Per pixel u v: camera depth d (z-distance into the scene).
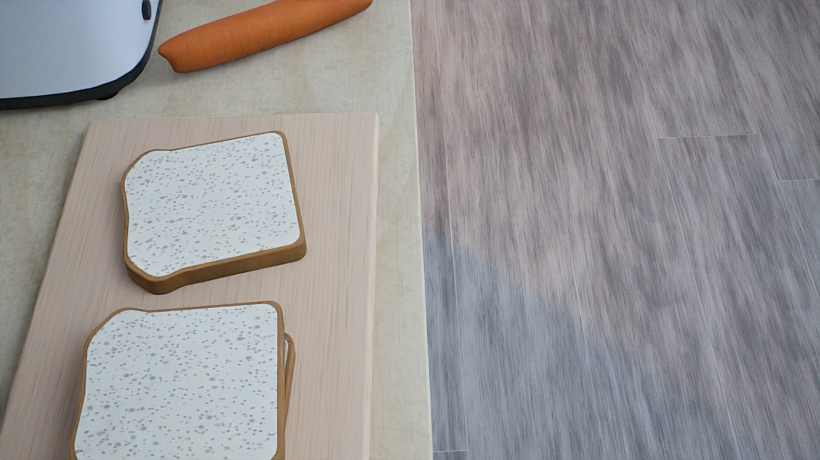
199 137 0.688
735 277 1.682
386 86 0.739
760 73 2.009
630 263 1.709
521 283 1.690
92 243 0.630
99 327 0.559
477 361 1.595
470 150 1.895
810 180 1.818
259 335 0.552
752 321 1.624
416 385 0.575
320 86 0.741
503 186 1.833
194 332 0.554
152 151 0.664
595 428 1.510
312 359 0.570
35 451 0.537
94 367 0.542
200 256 0.605
